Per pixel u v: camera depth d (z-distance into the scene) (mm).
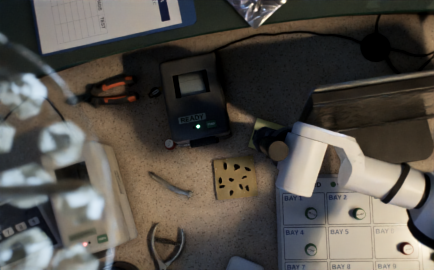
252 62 1213
